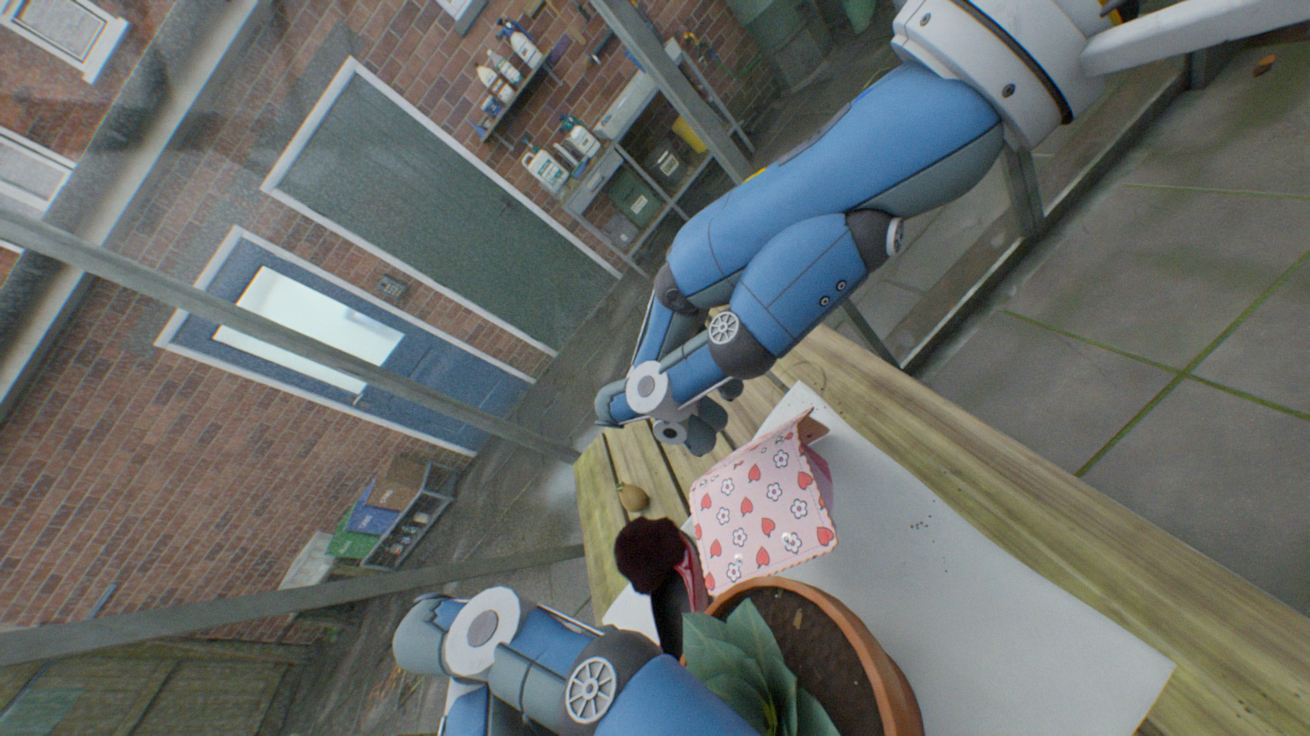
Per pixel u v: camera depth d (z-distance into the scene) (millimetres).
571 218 3288
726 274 194
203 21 2026
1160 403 871
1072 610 252
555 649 143
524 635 148
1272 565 680
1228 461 768
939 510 328
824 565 367
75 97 3963
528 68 2756
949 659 279
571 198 2702
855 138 163
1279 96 1007
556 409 3118
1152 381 897
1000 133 158
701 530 319
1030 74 142
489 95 2742
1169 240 1010
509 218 3116
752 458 315
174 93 2133
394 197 2788
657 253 3286
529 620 153
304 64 2354
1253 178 960
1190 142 1090
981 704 258
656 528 449
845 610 236
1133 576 243
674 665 136
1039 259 1201
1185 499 780
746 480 308
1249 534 711
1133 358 941
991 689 258
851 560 354
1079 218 1183
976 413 1105
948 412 363
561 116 2558
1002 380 1103
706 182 3287
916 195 167
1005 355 1130
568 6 2693
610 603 525
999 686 257
